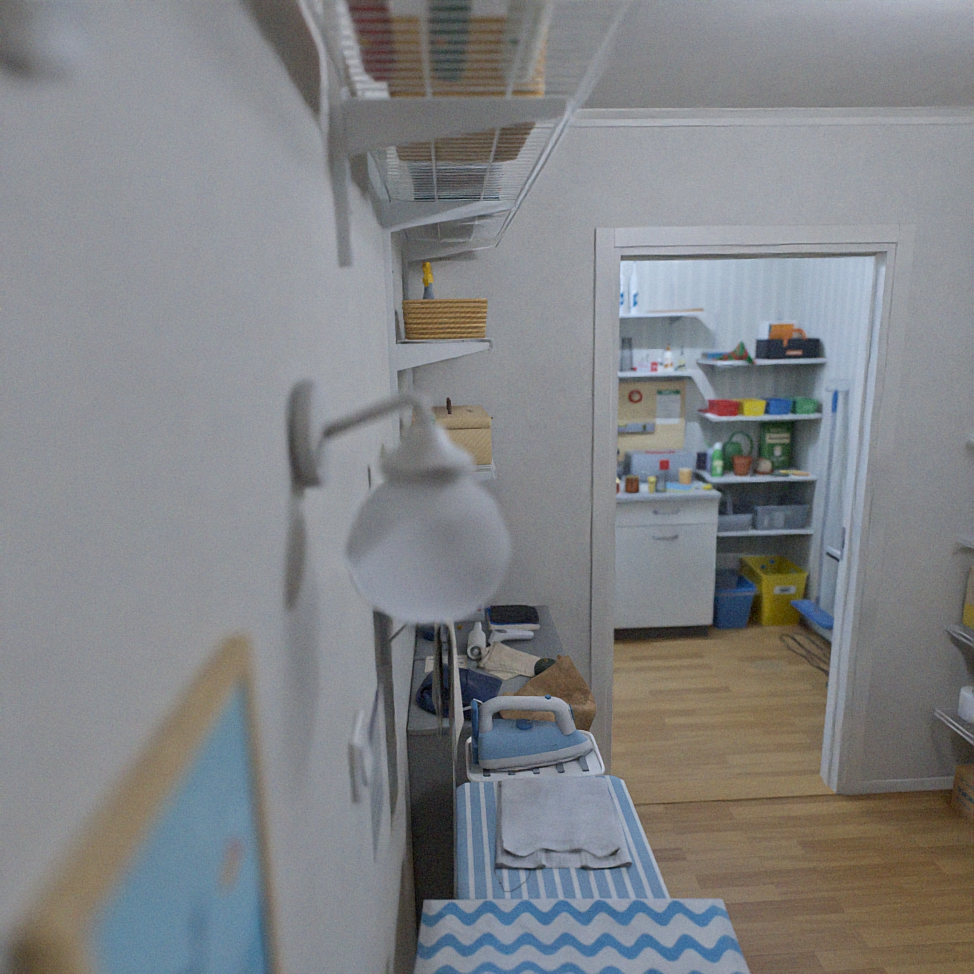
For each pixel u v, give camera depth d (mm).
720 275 4364
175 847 301
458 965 1074
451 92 935
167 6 354
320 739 684
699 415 4421
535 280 2357
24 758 218
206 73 410
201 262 392
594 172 2295
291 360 610
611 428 2475
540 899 1206
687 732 3293
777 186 2335
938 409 2525
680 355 4454
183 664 348
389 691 1386
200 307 388
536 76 944
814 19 1601
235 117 466
